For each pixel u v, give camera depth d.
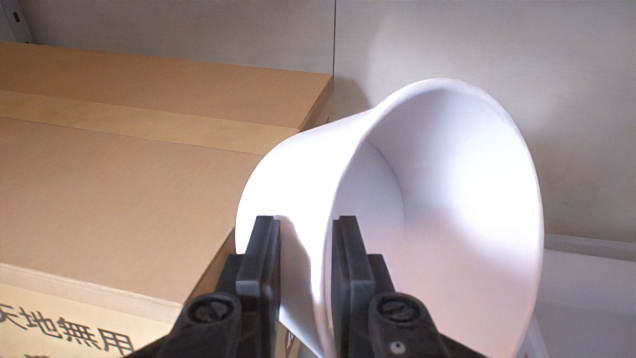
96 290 0.210
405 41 0.616
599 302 0.569
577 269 0.621
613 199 0.686
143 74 0.462
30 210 0.257
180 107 0.389
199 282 0.212
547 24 0.563
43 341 0.256
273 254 0.101
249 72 0.472
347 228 0.113
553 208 0.720
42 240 0.235
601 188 0.680
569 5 0.545
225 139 0.336
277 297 0.115
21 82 0.436
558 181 0.689
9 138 0.334
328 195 0.102
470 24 0.584
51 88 0.424
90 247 0.230
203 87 0.431
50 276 0.214
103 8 0.692
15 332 0.259
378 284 0.101
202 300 0.085
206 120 0.365
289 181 0.134
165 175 0.292
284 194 0.133
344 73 0.664
